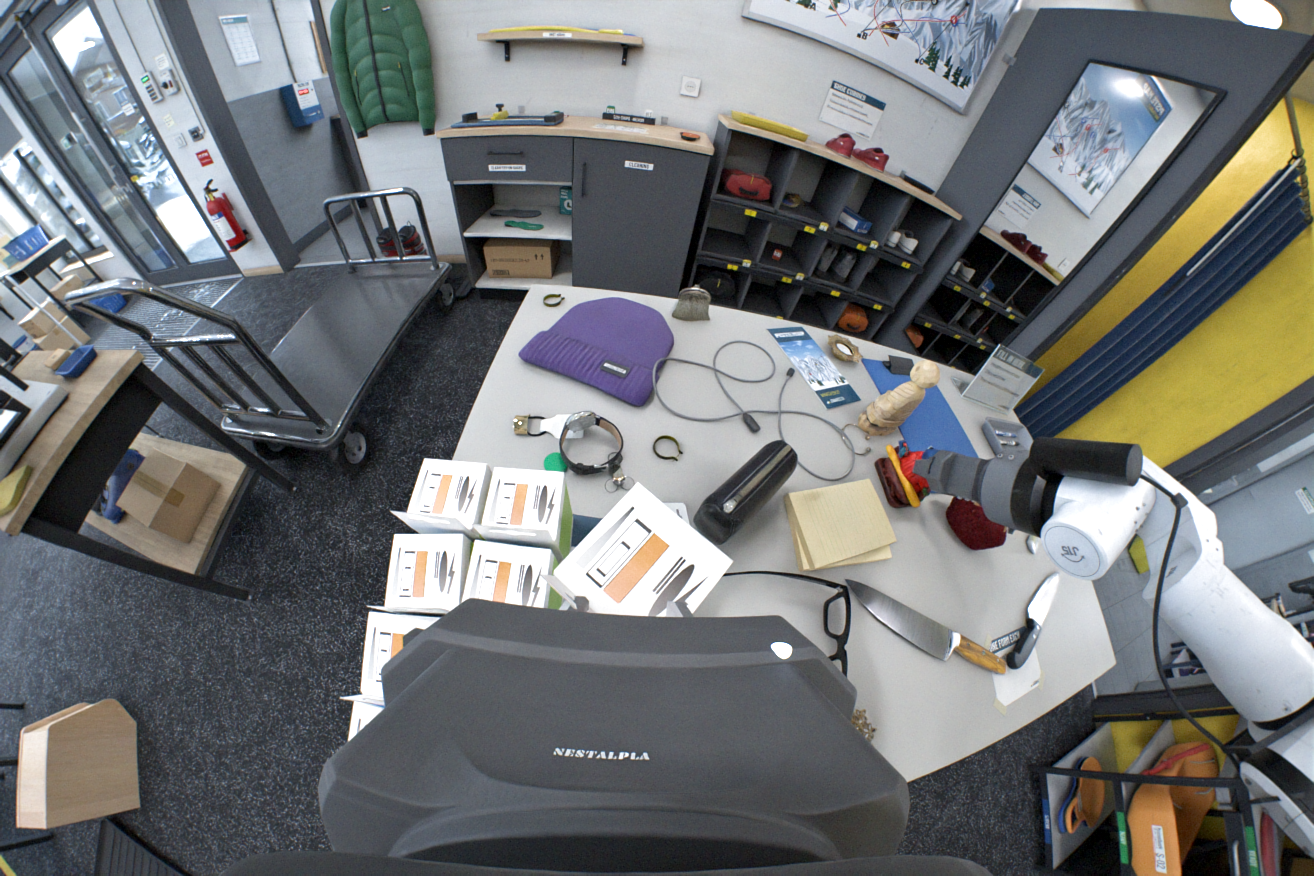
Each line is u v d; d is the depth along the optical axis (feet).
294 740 1.764
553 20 2.748
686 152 3.442
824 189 4.439
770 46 3.007
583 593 0.481
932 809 2.182
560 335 1.686
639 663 0.208
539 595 0.746
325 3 1.760
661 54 3.219
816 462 1.580
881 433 1.739
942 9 2.008
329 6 1.816
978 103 2.917
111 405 1.005
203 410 3.279
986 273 3.561
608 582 0.492
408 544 0.741
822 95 3.482
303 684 2.089
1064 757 2.177
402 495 3.441
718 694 0.177
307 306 4.911
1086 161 1.788
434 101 3.302
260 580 2.460
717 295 5.656
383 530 3.176
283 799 1.405
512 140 3.227
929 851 1.889
